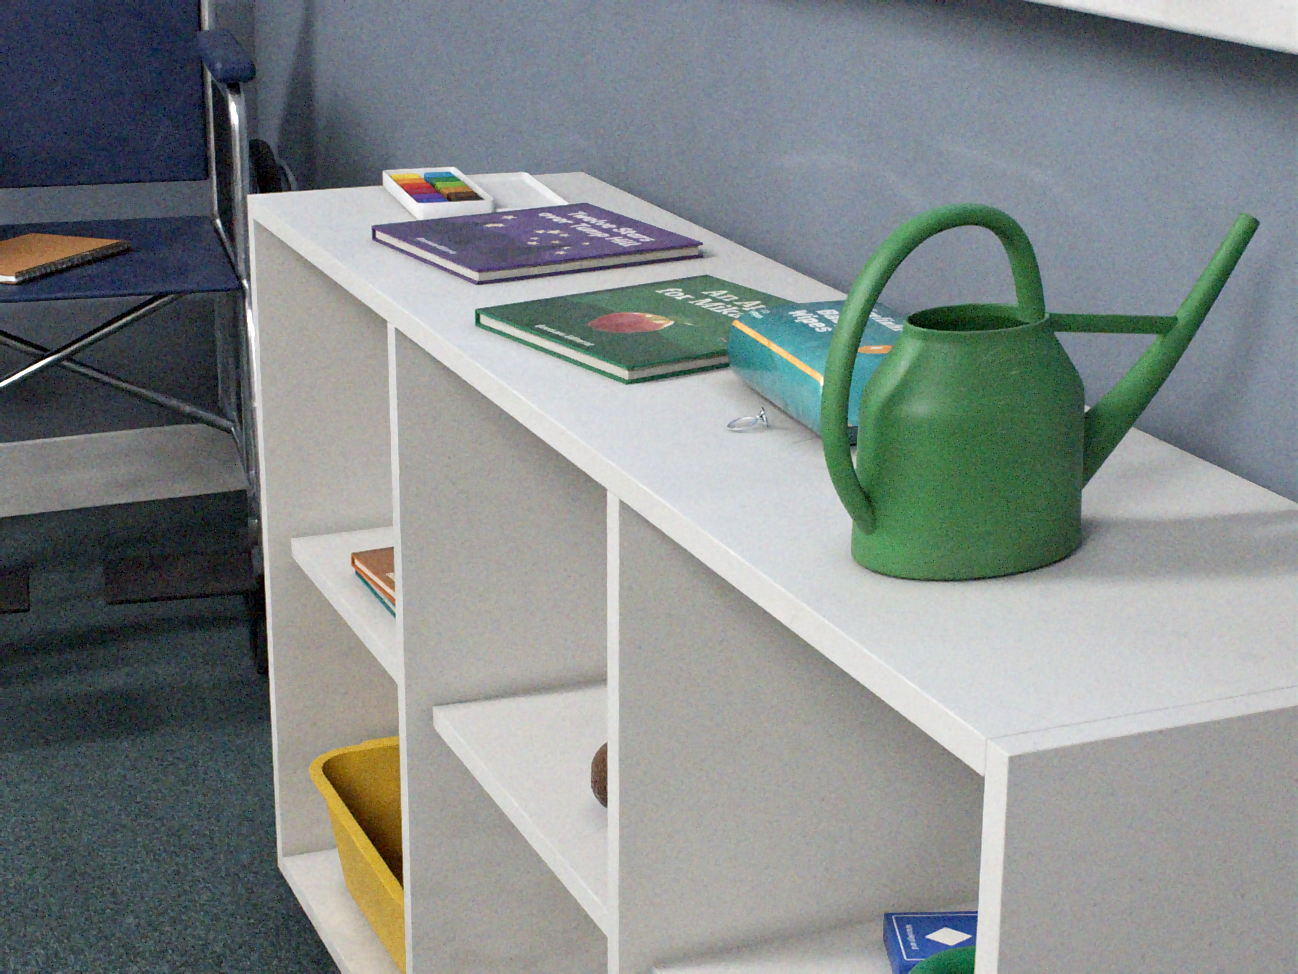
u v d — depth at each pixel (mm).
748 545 1250
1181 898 1056
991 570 1199
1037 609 1161
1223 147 1364
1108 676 1080
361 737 2334
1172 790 1037
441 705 1869
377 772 2297
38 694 2874
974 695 1059
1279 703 1052
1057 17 1508
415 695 1861
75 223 3051
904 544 1194
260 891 2395
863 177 1773
